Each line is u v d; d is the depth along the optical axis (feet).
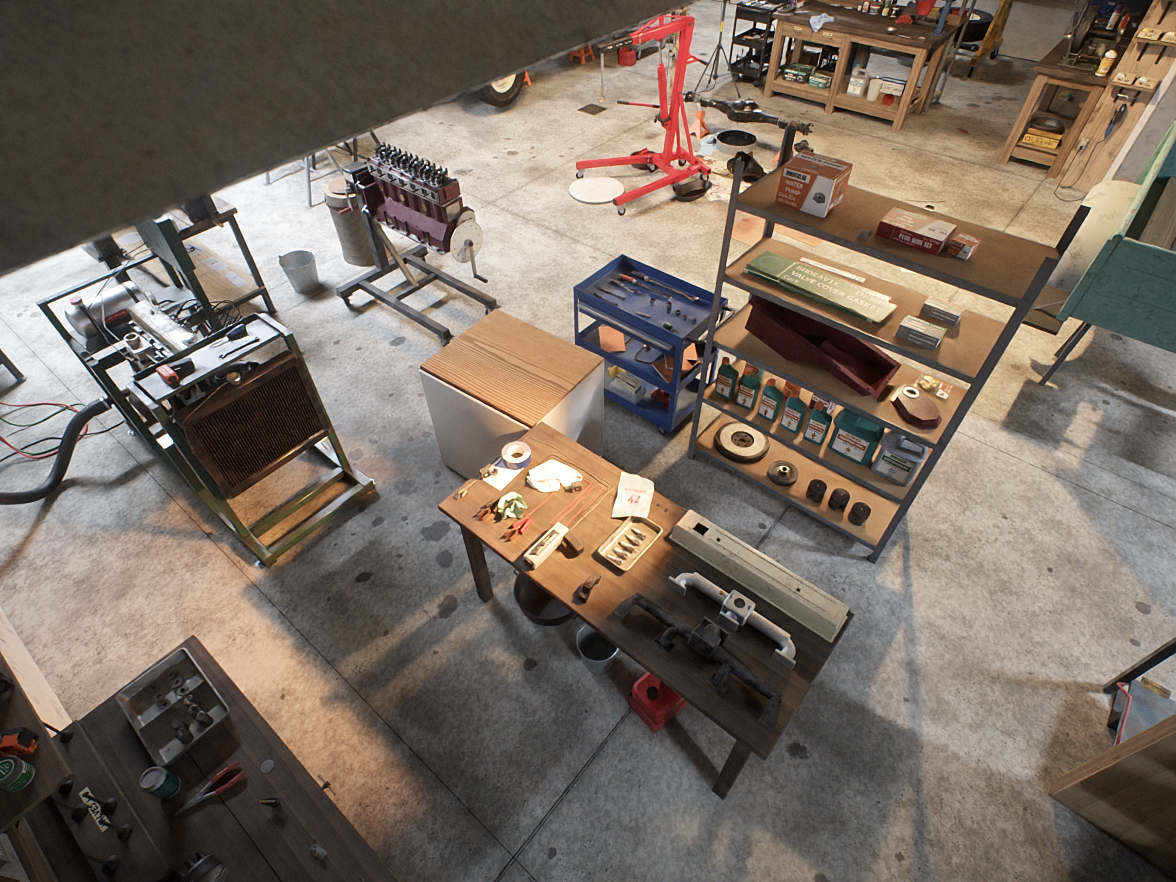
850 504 11.650
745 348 10.568
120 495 12.533
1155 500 12.102
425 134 23.889
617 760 9.154
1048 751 9.156
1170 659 10.035
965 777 8.943
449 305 16.612
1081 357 14.886
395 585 11.107
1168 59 17.409
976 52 29.115
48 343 15.777
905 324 8.606
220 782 6.310
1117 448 12.989
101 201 0.873
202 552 11.618
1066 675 9.887
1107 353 14.968
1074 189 20.322
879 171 21.352
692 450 12.766
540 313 16.325
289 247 18.642
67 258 18.403
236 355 9.888
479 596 10.855
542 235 18.897
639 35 17.394
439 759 9.196
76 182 0.868
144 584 11.191
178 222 14.032
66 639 10.519
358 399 14.275
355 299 16.849
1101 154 19.453
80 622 10.721
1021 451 12.971
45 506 12.376
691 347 12.787
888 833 8.501
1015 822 8.567
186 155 0.941
